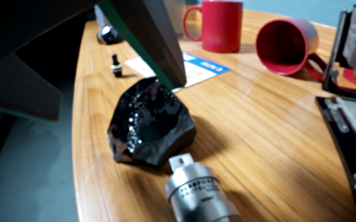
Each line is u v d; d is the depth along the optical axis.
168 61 0.059
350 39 0.140
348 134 0.130
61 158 1.129
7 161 0.999
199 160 0.122
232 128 0.152
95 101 0.186
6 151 1.084
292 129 0.149
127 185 0.102
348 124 0.141
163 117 0.116
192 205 0.068
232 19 0.297
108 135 0.137
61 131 1.391
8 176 0.889
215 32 0.310
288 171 0.112
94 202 0.089
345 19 0.139
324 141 0.134
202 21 0.322
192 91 0.206
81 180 0.100
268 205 0.091
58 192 0.886
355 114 0.151
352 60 0.134
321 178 0.104
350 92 0.170
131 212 0.087
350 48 0.141
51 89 0.086
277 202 0.093
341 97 0.177
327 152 0.123
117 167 0.113
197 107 0.179
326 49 0.352
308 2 0.362
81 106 0.177
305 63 0.226
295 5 0.394
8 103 0.056
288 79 0.239
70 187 0.936
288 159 0.121
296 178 0.106
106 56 0.330
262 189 0.101
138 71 0.256
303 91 0.210
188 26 0.612
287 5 0.413
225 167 0.117
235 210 0.070
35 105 0.072
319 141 0.135
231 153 0.128
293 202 0.091
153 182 0.106
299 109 0.176
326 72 0.182
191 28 0.574
